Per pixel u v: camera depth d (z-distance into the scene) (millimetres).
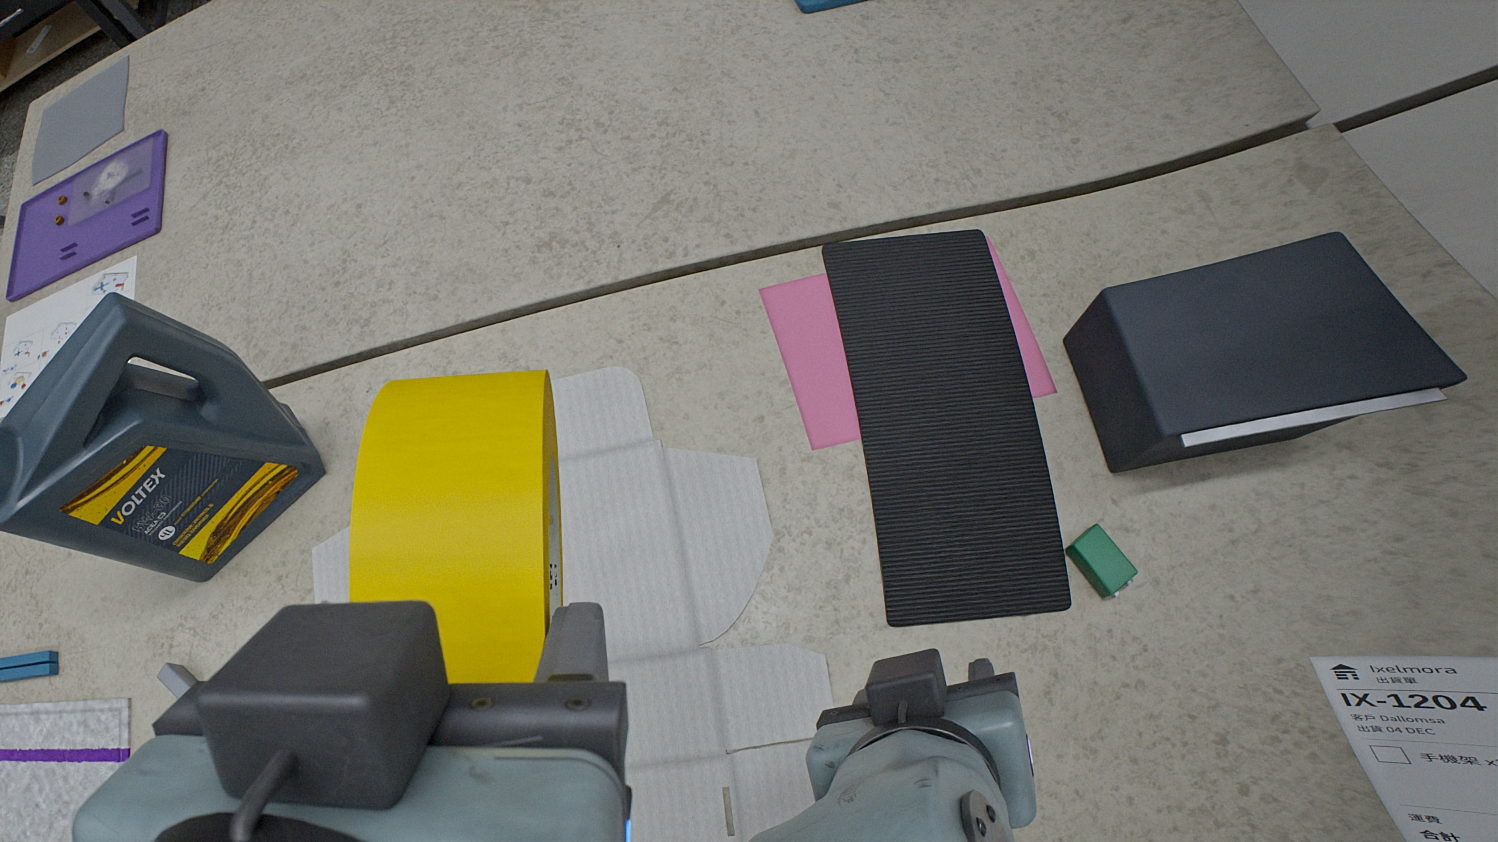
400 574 191
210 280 787
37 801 722
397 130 736
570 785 113
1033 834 400
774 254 573
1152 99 451
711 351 563
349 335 698
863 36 558
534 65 689
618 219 618
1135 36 465
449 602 187
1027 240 473
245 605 677
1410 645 344
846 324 520
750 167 579
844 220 538
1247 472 385
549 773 117
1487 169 395
